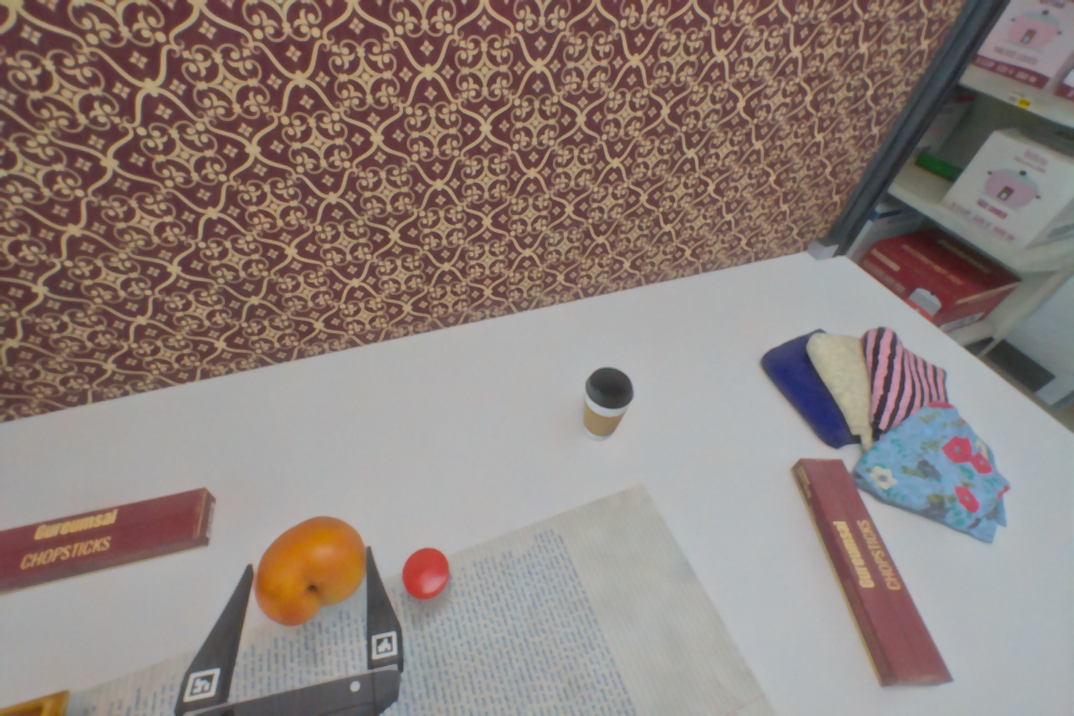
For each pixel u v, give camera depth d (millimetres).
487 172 646
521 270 792
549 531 595
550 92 600
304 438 661
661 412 732
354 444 660
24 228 500
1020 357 1850
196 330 655
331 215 609
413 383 738
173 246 566
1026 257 1464
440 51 524
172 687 467
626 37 586
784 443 708
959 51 755
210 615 510
